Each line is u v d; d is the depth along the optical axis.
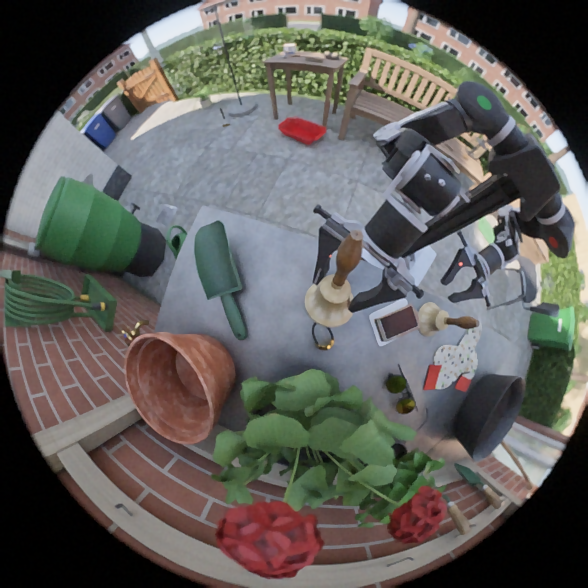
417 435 0.364
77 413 0.129
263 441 0.132
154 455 0.211
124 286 1.120
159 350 0.306
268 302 0.390
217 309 0.389
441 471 0.302
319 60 0.627
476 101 0.085
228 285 0.387
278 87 1.365
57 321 0.240
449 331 0.385
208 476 0.240
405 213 0.156
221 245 0.365
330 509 0.232
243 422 0.370
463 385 0.369
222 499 0.193
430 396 0.373
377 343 0.384
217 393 0.244
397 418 0.370
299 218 1.291
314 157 1.335
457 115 0.137
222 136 1.364
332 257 0.397
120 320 0.650
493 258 0.236
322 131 1.239
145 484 0.126
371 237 0.190
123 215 0.751
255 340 0.385
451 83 0.528
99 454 0.101
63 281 0.453
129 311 0.804
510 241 0.207
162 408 0.266
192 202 1.307
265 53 0.808
